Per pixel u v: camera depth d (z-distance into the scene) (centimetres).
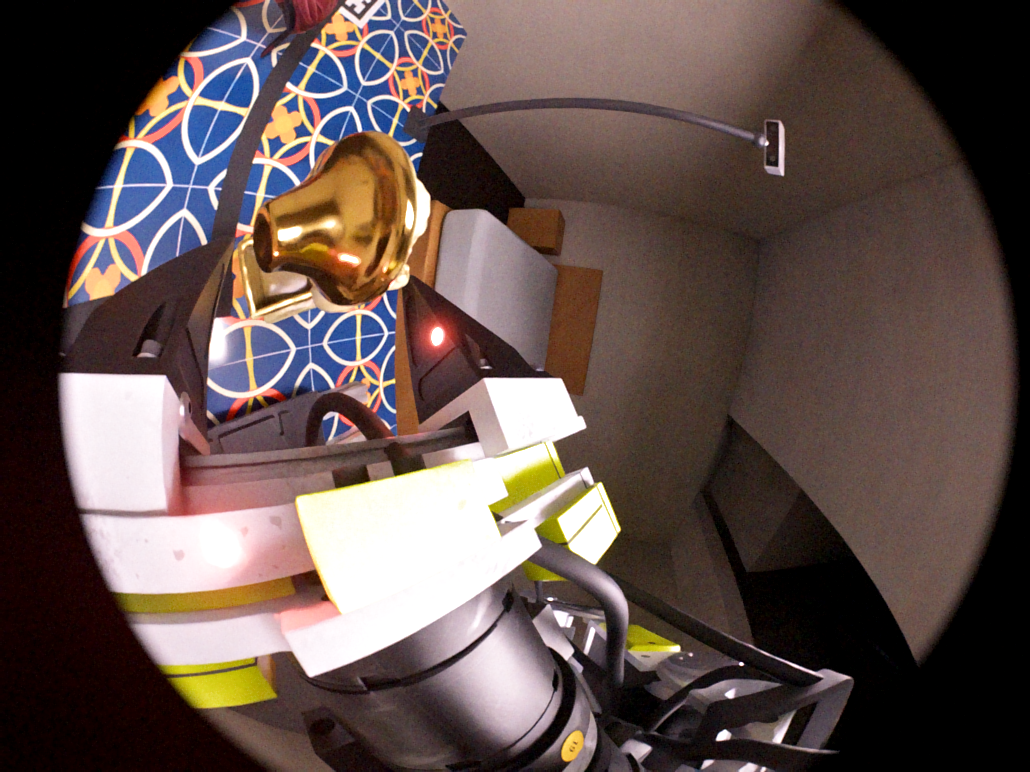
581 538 6.5
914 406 44.0
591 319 302.4
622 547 344.8
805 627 160.2
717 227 245.1
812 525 148.6
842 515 80.6
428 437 6.8
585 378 319.3
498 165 207.3
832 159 59.7
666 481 327.1
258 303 6.7
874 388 77.8
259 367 21.2
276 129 12.0
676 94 79.9
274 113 10.3
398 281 8.2
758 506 202.1
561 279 300.1
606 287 294.9
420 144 36.0
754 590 277.2
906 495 36.6
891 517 42.0
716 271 258.3
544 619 5.7
